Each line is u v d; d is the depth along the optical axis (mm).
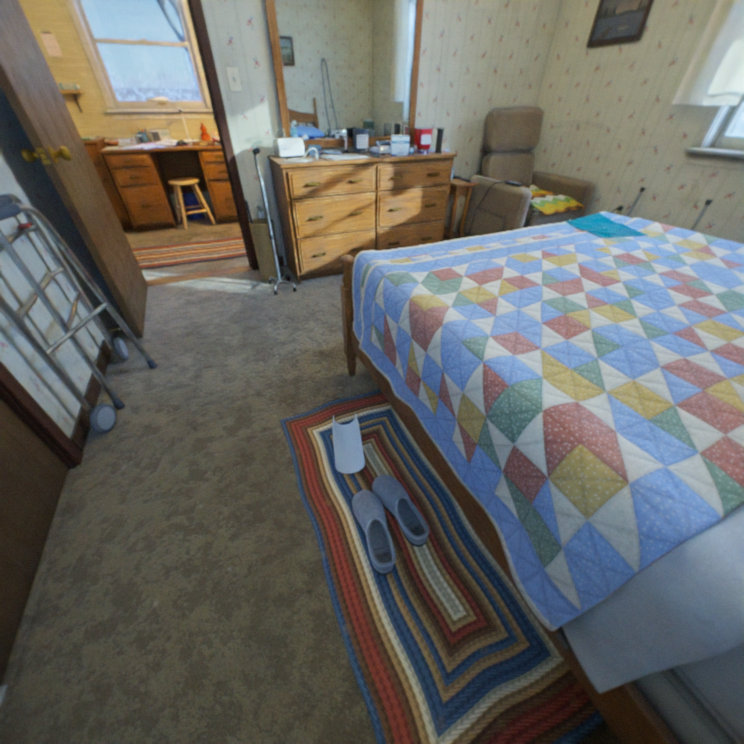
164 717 773
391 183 2368
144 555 1045
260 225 2358
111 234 1966
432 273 1118
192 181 3460
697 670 481
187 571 1010
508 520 724
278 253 2796
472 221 2858
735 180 1956
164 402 1570
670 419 612
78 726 762
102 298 1451
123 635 890
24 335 1119
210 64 1988
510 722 761
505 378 685
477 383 727
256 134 2278
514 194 2430
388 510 1140
